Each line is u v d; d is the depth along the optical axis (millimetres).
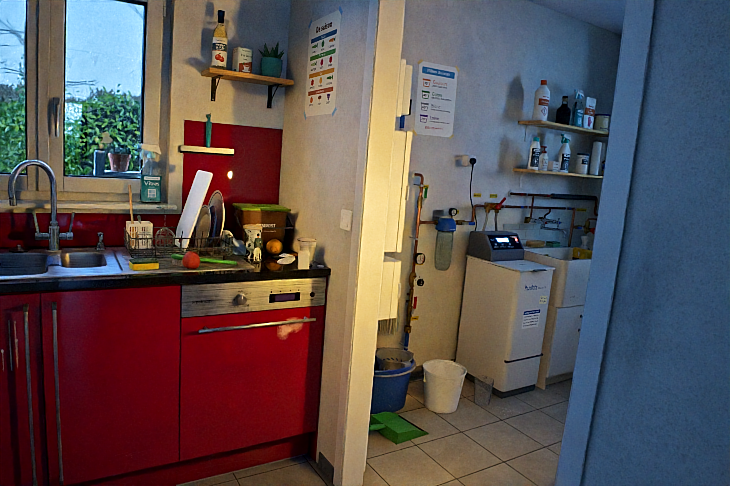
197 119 2339
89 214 2166
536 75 3432
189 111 2314
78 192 2192
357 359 2011
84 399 1728
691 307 920
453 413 2846
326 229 2169
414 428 2648
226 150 2409
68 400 1701
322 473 2205
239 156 2466
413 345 3270
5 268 1908
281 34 2474
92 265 2068
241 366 2017
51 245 2007
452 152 3162
